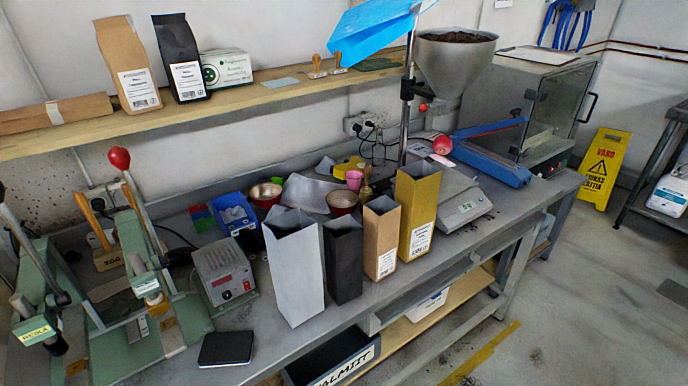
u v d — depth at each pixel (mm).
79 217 1139
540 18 2078
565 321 1876
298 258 773
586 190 2688
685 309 1934
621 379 1620
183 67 888
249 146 1371
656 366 1669
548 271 2172
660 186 2247
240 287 940
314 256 802
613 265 2210
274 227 789
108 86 1021
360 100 1583
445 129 2047
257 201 1227
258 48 1217
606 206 2724
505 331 1829
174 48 861
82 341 731
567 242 2388
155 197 1252
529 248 1577
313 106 1455
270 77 1137
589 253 2299
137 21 990
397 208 896
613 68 2731
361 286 946
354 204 1192
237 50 1061
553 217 2014
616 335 1806
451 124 2058
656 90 2561
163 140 1178
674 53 2415
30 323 571
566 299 1996
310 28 1292
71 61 948
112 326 863
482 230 1192
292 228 824
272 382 1400
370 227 916
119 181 1135
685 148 2537
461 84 1023
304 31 1284
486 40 994
